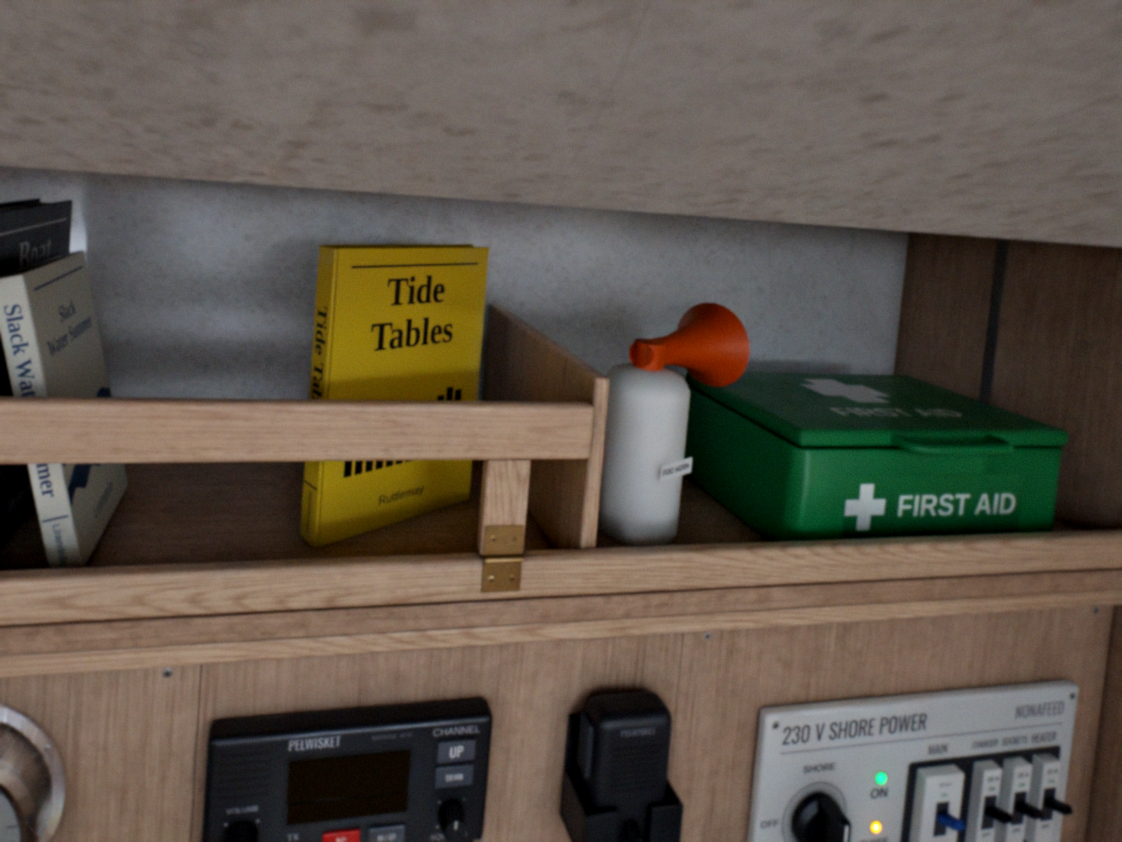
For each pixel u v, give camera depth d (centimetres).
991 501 58.3
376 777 46.3
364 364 52.1
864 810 56.1
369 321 52.0
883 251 83.8
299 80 11.8
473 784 47.8
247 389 69.4
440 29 10.1
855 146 14.6
